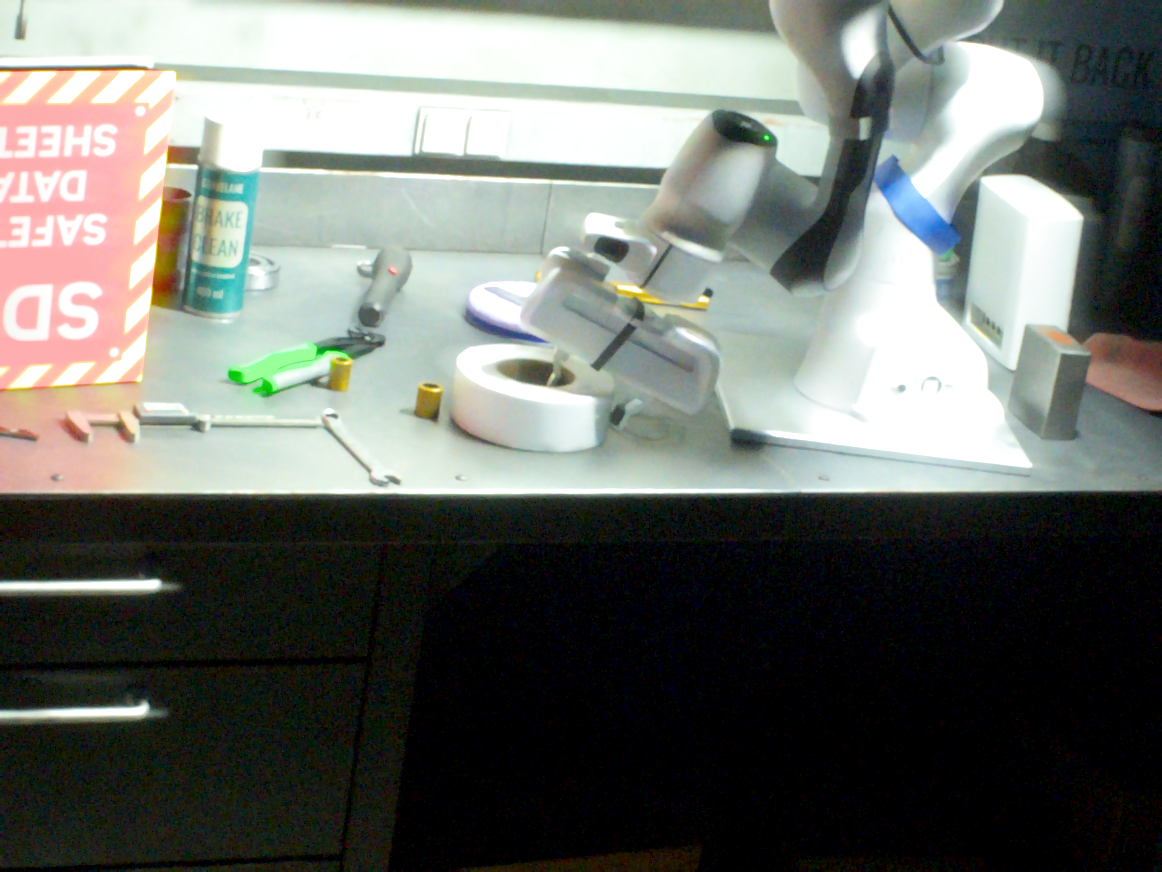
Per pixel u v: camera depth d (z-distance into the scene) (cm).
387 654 260.8
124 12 299.4
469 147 317.8
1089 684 390.7
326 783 263.2
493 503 255.6
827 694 373.7
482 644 350.3
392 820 268.1
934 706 381.5
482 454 262.1
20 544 239.5
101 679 250.1
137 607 248.7
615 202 328.3
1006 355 312.9
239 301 288.0
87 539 241.7
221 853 261.9
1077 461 287.1
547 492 255.9
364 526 251.5
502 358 272.4
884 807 329.4
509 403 263.4
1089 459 288.3
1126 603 387.5
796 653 369.1
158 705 253.3
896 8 271.1
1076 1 343.9
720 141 257.7
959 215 346.9
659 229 260.5
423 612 260.5
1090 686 390.9
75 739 251.4
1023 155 336.4
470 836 299.1
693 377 267.1
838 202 260.5
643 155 327.9
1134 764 332.4
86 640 248.1
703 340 265.7
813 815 324.7
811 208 262.4
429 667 348.6
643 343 266.2
